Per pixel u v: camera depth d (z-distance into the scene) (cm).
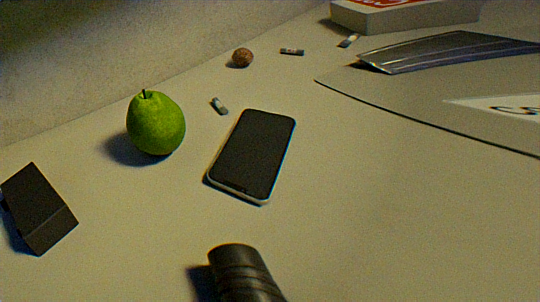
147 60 49.4
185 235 22.2
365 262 15.6
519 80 22.3
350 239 16.5
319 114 25.9
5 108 52.2
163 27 47.4
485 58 24.4
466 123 20.3
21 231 27.2
